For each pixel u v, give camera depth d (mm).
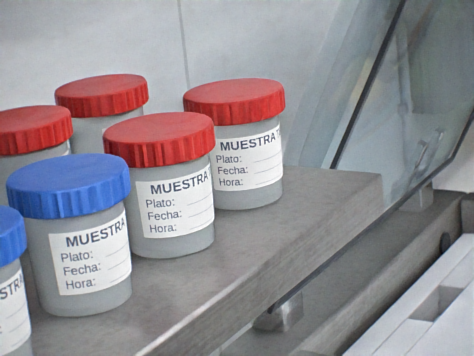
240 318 627
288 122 1312
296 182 773
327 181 768
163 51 1091
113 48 1025
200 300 602
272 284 654
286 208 725
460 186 1814
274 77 1276
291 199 741
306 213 713
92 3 994
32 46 932
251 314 637
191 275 636
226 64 1189
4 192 822
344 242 731
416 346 1115
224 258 655
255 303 639
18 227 526
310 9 1337
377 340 1138
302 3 1319
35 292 635
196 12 1134
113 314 596
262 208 730
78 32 981
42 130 699
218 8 1168
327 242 710
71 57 976
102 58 1012
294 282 677
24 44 923
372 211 764
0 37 898
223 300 610
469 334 1125
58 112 726
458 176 1803
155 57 1081
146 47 1067
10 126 705
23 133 694
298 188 761
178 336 575
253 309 638
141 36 1059
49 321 595
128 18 1040
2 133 694
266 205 735
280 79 1288
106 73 1019
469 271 1275
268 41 1259
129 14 1041
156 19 1077
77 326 586
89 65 998
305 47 1333
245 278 628
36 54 937
